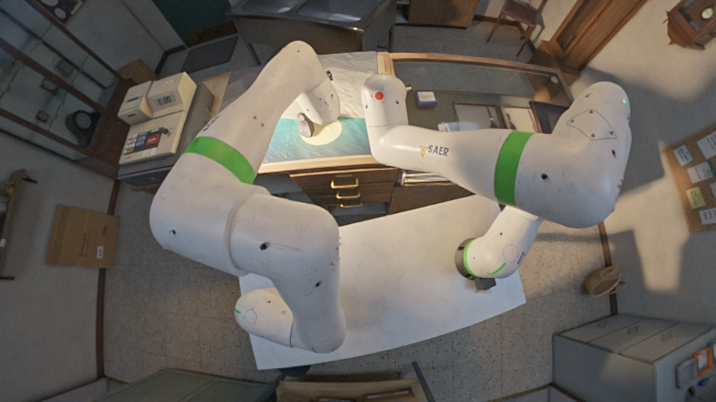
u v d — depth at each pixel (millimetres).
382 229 836
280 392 1168
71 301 1198
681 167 917
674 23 714
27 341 804
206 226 230
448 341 1498
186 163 266
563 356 1308
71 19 1045
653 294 1116
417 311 762
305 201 1402
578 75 1665
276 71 407
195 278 1603
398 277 793
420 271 797
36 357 833
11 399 606
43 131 882
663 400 592
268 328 517
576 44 1427
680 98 855
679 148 914
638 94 1145
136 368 1368
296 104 913
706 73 673
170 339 1461
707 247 774
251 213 247
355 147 856
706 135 740
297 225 243
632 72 1147
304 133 860
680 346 679
